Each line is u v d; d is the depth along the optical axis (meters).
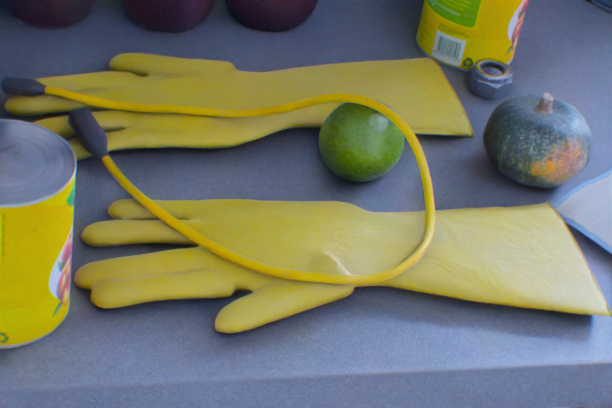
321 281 0.819
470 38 1.052
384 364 0.805
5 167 0.737
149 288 0.806
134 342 0.792
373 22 1.110
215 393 0.783
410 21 1.119
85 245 0.852
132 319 0.807
